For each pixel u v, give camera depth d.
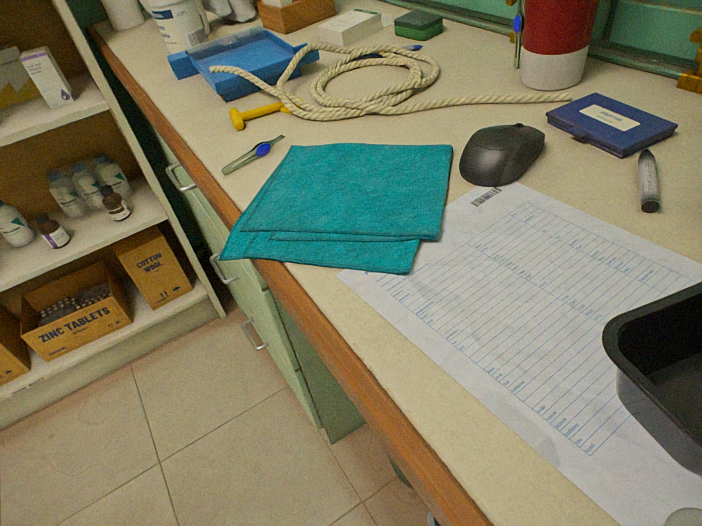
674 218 0.410
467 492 0.280
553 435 0.291
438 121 0.598
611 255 0.390
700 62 0.535
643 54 0.604
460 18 0.831
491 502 0.271
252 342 1.286
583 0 0.532
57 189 1.335
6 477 1.353
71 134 1.365
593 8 0.546
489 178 0.474
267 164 0.588
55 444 1.405
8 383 1.419
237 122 0.659
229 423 1.362
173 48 0.914
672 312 0.285
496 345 0.344
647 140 0.479
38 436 1.435
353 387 0.342
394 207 0.471
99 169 1.371
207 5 1.039
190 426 1.375
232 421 1.365
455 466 0.288
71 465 1.347
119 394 1.500
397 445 0.305
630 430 0.287
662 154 0.477
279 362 1.243
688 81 0.549
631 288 0.362
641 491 0.262
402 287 0.400
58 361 1.451
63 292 1.564
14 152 1.318
